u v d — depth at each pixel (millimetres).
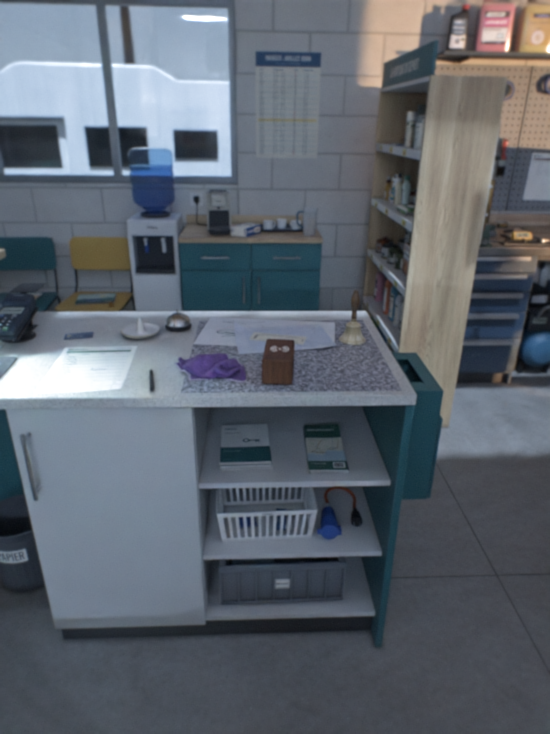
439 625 1824
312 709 1557
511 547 2165
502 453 2784
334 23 3229
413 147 2871
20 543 1827
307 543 1662
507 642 1767
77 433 1393
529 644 1762
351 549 1641
